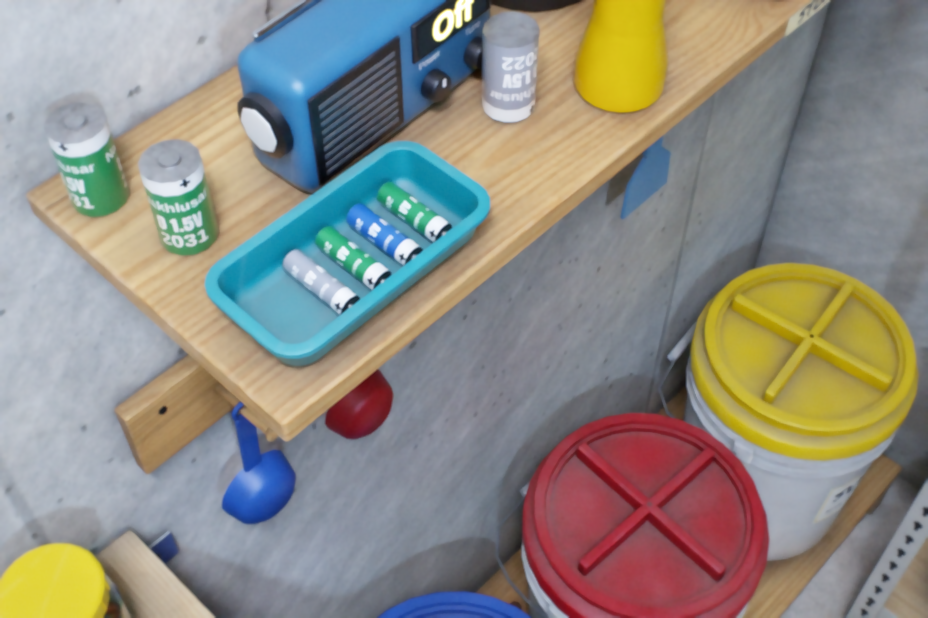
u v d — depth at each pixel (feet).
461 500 5.089
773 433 5.023
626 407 6.128
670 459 4.895
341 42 2.146
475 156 2.370
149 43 2.365
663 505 4.736
